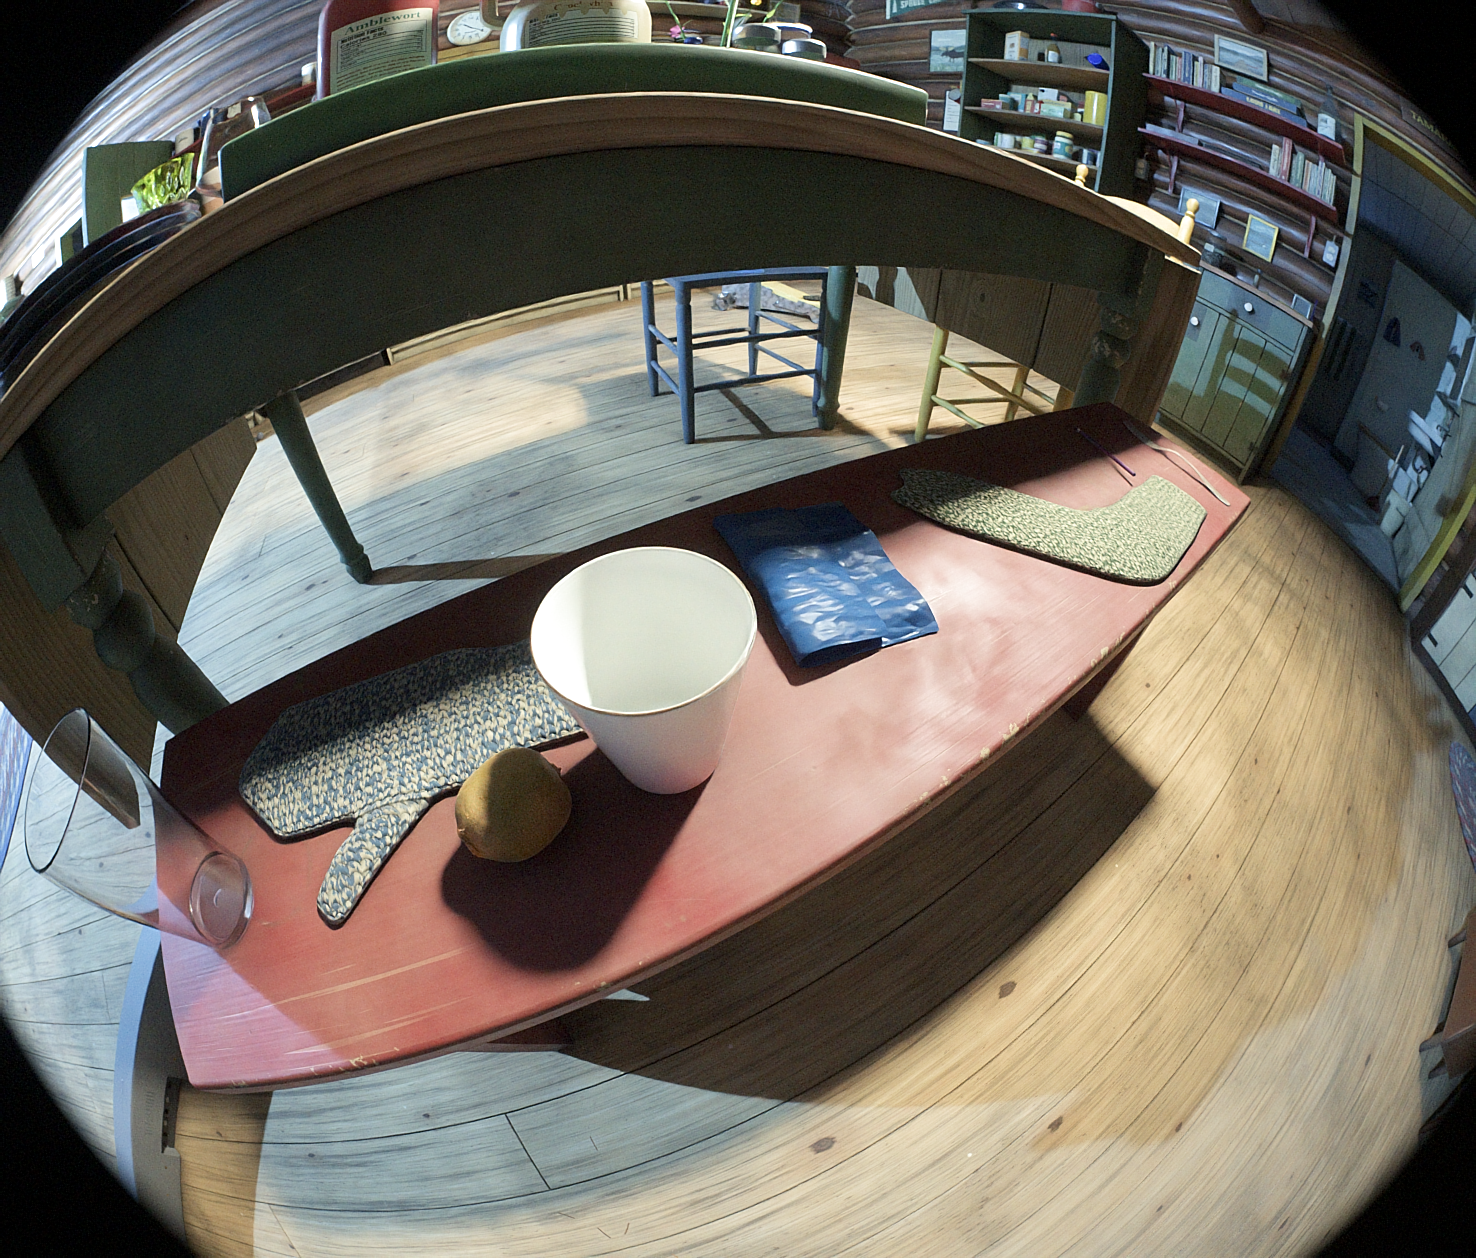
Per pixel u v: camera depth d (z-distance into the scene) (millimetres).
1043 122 1442
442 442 1412
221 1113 216
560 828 219
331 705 262
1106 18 679
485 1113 388
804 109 205
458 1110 382
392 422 1557
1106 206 348
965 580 360
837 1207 333
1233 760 725
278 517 1185
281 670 812
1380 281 1323
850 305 1152
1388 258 1090
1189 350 1464
